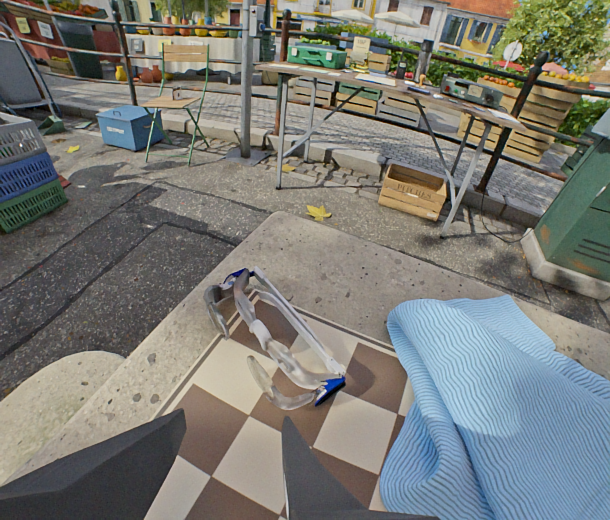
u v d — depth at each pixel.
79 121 2.831
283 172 2.138
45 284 1.136
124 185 1.824
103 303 1.114
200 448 0.177
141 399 0.196
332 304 0.288
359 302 0.293
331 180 2.134
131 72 2.465
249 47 1.716
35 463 0.155
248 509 0.154
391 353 0.252
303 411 0.207
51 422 0.406
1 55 2.369
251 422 0.197
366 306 0.290
